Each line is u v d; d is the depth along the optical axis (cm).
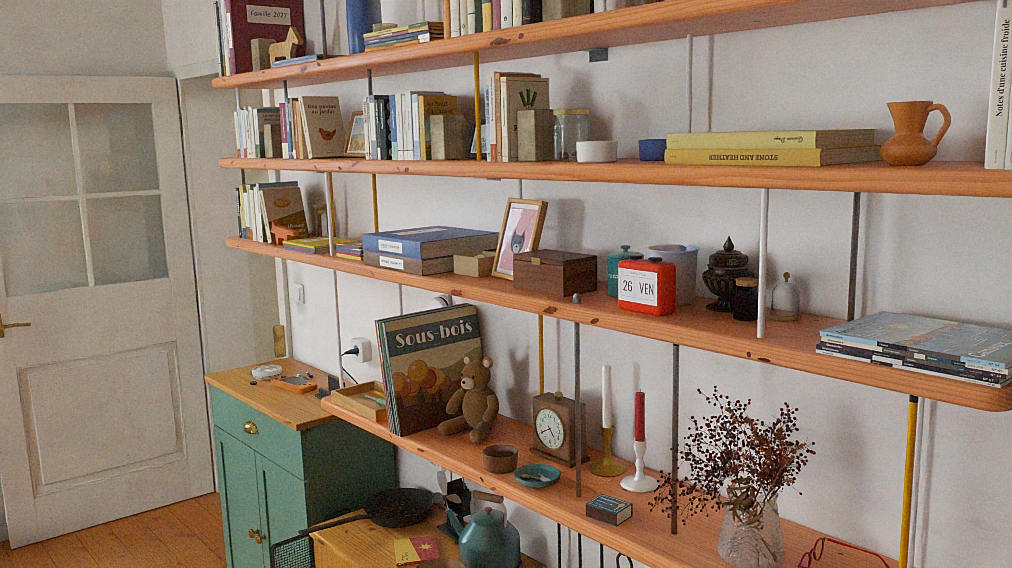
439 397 234.2
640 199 192.3
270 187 296.3
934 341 125.8
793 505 172.2
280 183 298.5
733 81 169.4
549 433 206.4
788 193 163.4
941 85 139.3
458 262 218.5
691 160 148.8
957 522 147.1
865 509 160.1
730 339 146.4
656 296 162.5
